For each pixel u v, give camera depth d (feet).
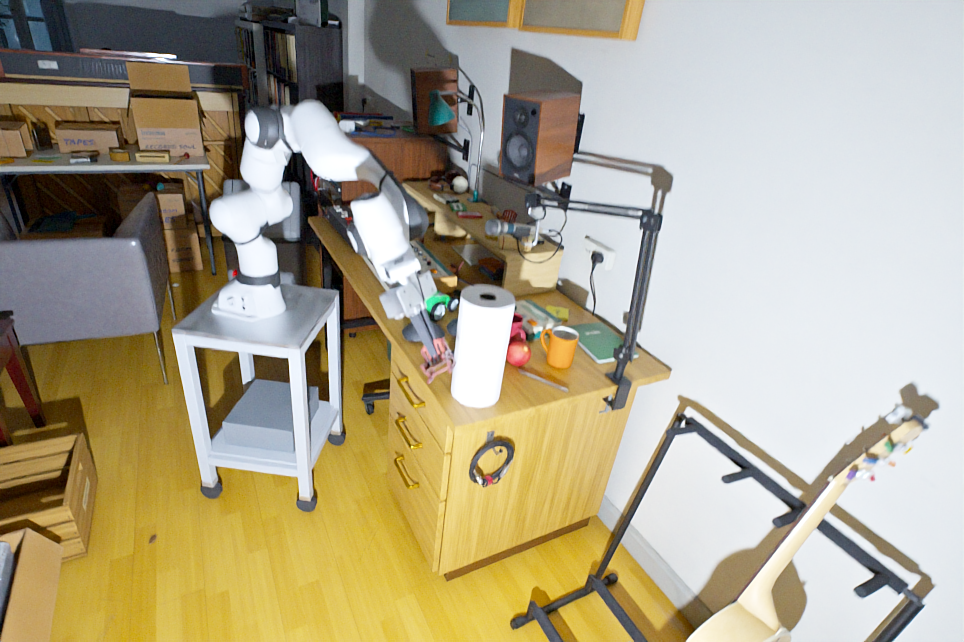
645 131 5.020
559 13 5.555
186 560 5.430
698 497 5.078
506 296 4.052
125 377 7.978
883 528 3.652
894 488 3.555
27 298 6.581
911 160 3.217
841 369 3.749
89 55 10.140
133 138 11.143
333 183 8.673
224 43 20.309
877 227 3.427
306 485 5.861
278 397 6.269
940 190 3.113
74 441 5.829
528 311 5.554
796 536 3.437
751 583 3.579
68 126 10.022
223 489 6.283
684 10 4.462
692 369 4.924
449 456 4.513
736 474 3.950
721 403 4.691
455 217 6.936
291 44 12.588
